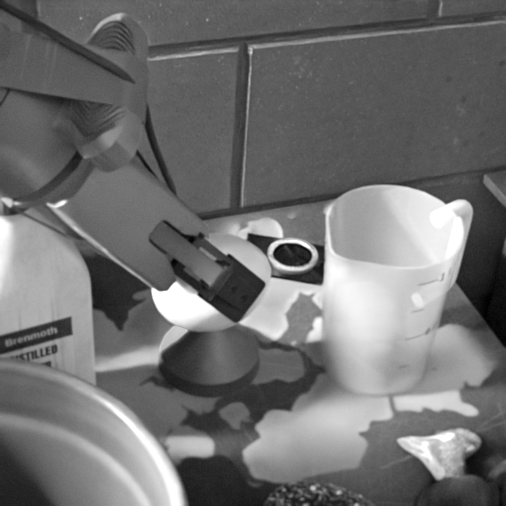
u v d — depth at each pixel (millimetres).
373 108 1070
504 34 1081
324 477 790
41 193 528
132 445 552
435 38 1051
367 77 1046
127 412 556
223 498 766
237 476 785
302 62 1008
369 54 1032
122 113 491
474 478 730
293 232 1057
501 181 1165
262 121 1028
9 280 711
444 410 859
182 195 1042
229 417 837
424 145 1123
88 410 572
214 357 854
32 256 716
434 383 886
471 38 1068
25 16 502
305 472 793
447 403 866
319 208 1096
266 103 1018
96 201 528
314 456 808
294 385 873
